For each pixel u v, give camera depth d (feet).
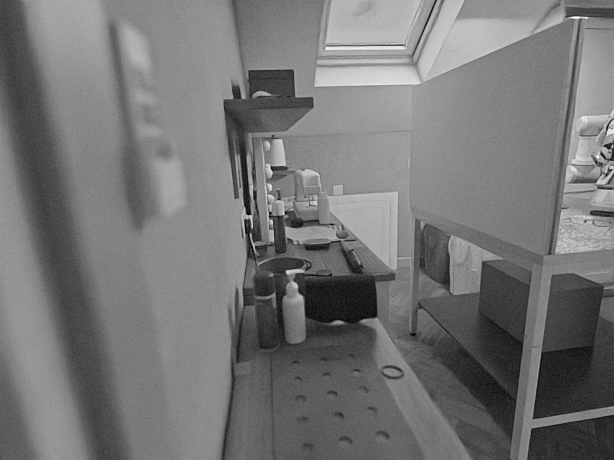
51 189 0.470
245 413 1.854
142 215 0.713
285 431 1.708
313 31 6.041
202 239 1.563
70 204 0.478
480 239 4.052
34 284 0.455
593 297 4.589
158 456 0.722
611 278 7.656
